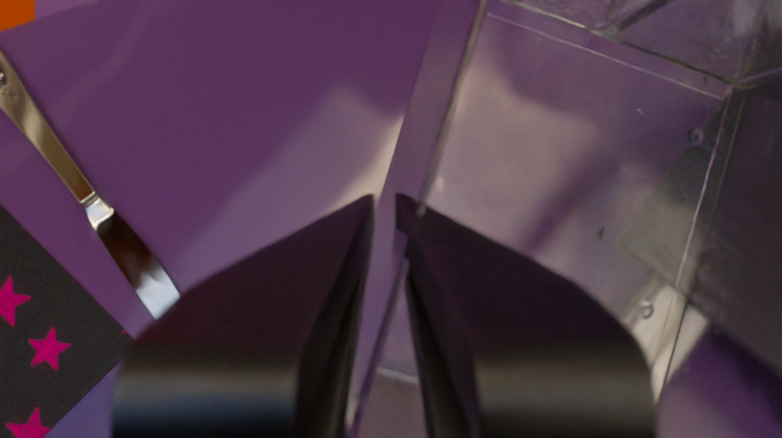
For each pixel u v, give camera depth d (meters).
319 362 0.086
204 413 0.071
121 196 0.350
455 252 0.105
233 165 0.357
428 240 0.111
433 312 0.099
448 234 0.114
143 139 0.358
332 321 0.095
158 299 0.334
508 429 0.072
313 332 0.080
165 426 0.071
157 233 0.346
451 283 0.093
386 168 0.361
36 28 0.370
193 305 0.084
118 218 0.343
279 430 0.071
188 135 0.360
